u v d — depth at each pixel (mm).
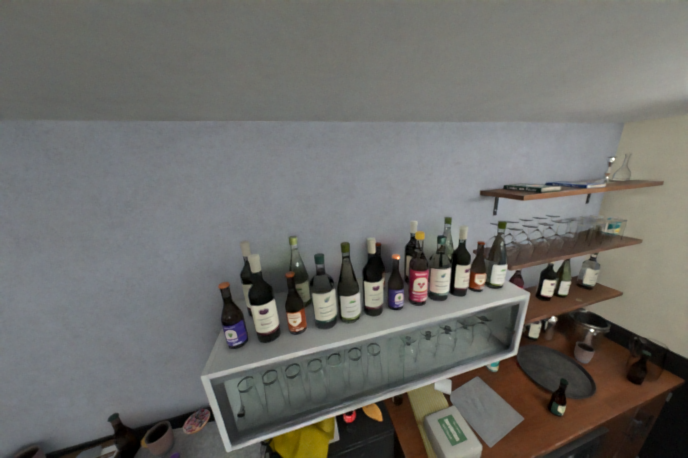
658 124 1189
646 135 1233
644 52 386
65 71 357
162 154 745
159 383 962
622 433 1209
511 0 243
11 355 784
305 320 750
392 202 1031
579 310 1514
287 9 241
